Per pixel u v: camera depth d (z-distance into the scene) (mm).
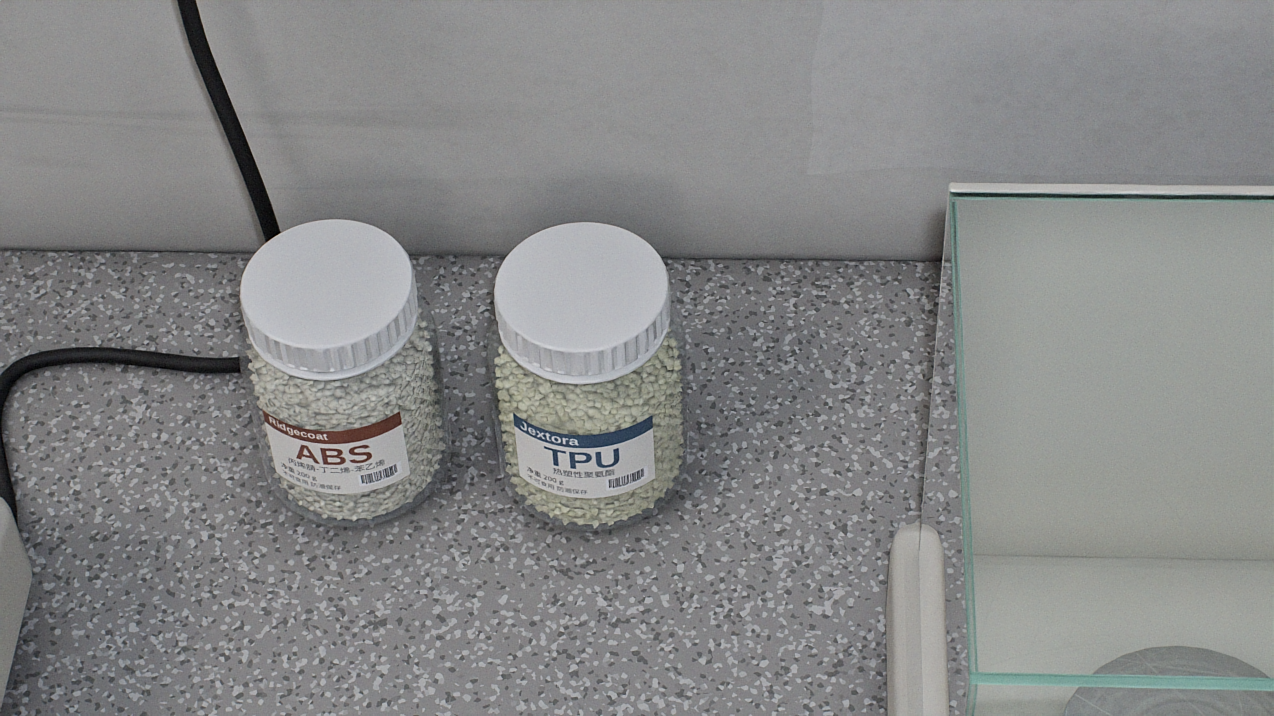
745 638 1036
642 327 996
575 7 1062
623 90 1097
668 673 1027
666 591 1052
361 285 1015
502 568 1062
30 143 1139
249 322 1012
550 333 996
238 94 1110
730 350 1133
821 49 1073
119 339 1150
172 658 1040
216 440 1111
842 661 1027
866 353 1130
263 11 1073
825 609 1044
